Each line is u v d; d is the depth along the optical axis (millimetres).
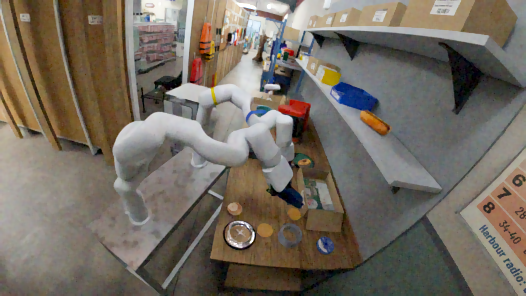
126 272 1060
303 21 3468
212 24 2946
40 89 1292
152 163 2015
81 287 846
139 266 642
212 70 3903
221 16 3310
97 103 1323
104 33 991
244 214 880
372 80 931
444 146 472
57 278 807
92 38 1095
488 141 335
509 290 203
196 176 1166
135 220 775
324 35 1697
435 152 503
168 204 940
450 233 398
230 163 505
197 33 2427
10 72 1123
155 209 889
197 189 1085
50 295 708
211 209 1768
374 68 922
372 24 637
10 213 924
